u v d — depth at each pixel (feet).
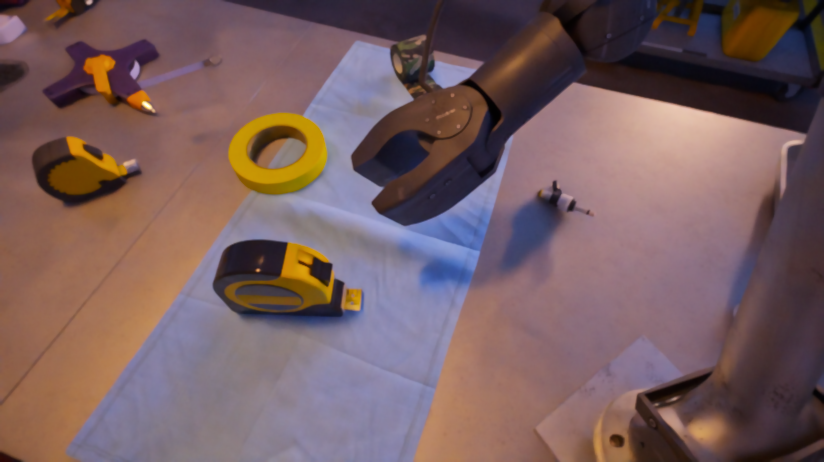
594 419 1.343
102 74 2.079
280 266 1.265
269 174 1.782
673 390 1.064
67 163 1.653
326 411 1.370
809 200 0.668
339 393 1.399
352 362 1.452
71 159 1.648
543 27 1.135
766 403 0.842
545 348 1.488
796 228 0.695
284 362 1.449
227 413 1.365
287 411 1.369
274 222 1.743
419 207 1.254
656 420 0.972
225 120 2.061
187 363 1.446
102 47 2.343
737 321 0.850
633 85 6.553
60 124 2.033
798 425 0.890
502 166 1.923
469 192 1.356
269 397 1.389
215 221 1.753
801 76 5.852
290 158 1.935
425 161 1.157
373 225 1.709
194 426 1.344
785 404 0.830
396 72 2.214
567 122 2.079
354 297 1.547
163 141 1.984
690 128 2.064
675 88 6.523
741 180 1.897
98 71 2.089
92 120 2.050
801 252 0.698
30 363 1.446
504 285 1.614
